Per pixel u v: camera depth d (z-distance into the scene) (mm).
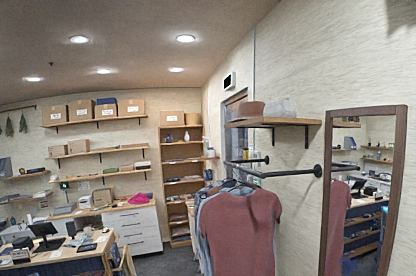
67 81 1989
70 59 1457
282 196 1474
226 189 1259
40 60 1249
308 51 1037
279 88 1332
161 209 3736
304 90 1119
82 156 2850
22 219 2437
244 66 1782
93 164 2974
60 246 1623
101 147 2988
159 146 3183
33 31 830
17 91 1699
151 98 3220
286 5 1128
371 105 781
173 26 1374
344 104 898
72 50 1308
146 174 3475
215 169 3079
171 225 3869
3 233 1991
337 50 871
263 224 1330
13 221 2290
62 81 1936
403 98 662
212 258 1217
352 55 808
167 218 3494
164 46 1713
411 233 710
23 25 719
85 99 2669
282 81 1291
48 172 2586
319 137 1074
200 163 3899
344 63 853
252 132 1778
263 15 1355
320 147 1078
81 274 1634
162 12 1150
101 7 904
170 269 3036
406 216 722
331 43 892
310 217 1229
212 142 3083
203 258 1276
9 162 2138
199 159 3651
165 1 1032
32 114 2244
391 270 797
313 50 1004
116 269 1764
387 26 642
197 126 3471
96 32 1169
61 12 792
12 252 1188
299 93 1161
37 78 1580
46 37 969
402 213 735
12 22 634
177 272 2979
